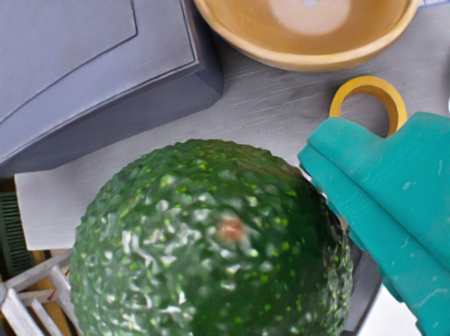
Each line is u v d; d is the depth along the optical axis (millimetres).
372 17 350
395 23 295
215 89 392
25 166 397
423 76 374
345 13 395
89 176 495
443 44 365
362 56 278
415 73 377
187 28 196
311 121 412
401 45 382
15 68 238
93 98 211
